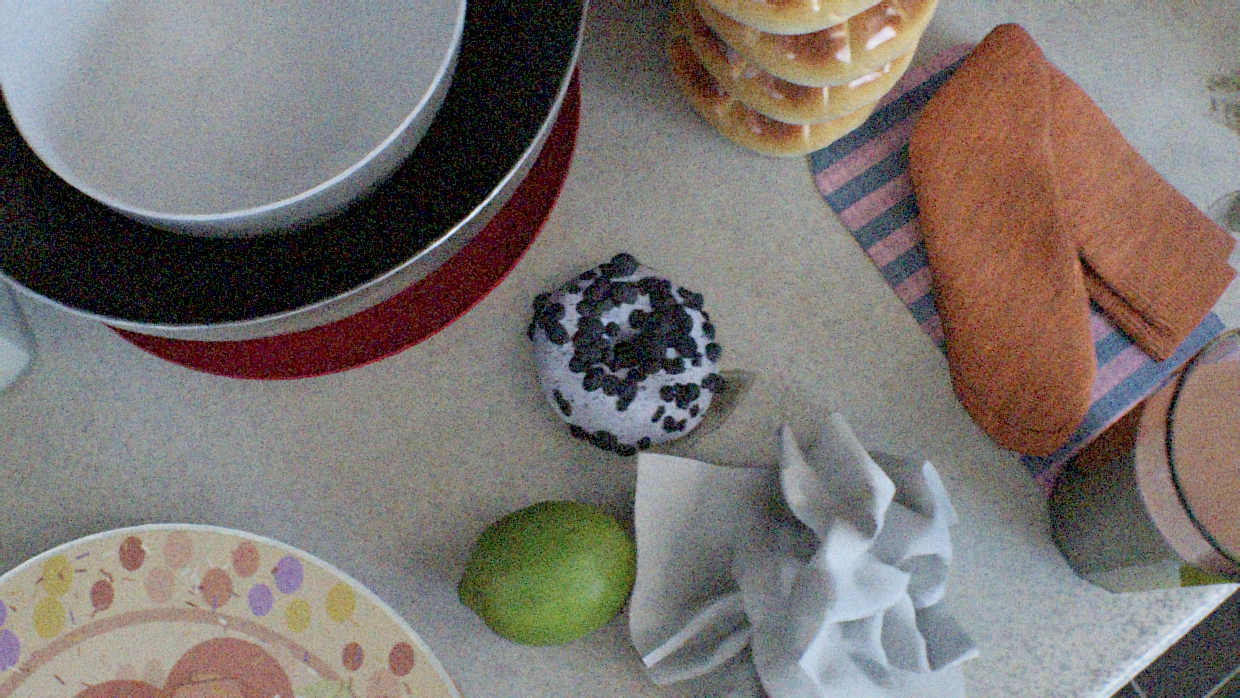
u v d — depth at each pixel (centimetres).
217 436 55.2
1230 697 140.2
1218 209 58.8
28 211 52.0
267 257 55.6
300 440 55.2
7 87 47.8
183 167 56.2
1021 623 53.4
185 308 52.2
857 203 58.4
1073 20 61.5
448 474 54.9
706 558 53.3
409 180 57.0
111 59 55.7
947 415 55.9
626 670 52.7
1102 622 53.4
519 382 56.1
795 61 49.0
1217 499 43.1
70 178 46.6
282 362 54.1
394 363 56.2
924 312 57.0
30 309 56.7
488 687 52.5
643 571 50.7
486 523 54.4
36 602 48.3
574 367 52.8
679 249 57.9
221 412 55.5
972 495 54.9
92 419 55.4
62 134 51.1
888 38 48.9
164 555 48.8
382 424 55.5
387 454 55.1
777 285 57.4
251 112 58.0
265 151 57.5
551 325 53.3
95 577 48.6
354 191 49.0
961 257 56.0
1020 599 53.7
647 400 52.7
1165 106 60.3
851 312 57.1
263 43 59.0
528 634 49.1
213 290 53.9
